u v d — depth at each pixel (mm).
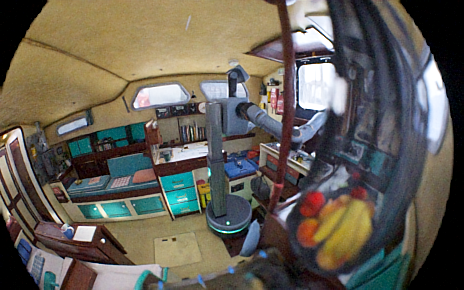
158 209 1451
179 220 1461
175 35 595
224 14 418
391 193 53
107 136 1441
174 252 1032
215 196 1128
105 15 177
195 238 1226
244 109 740
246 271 319
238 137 2026
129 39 470
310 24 357
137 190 1265
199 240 1204
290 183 1244
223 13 408
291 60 277
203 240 1207
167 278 457
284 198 1049
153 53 760
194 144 1722
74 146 1065
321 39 451
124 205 1251
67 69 312
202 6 339
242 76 827
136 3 203
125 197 1212
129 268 435
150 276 310
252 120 729
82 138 1101
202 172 1837
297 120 1259
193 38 674
